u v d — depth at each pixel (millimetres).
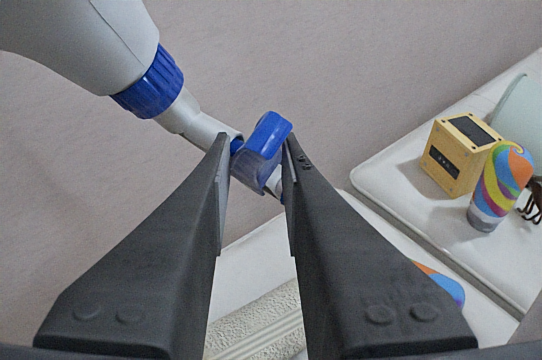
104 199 459
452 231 425
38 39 134
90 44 149
